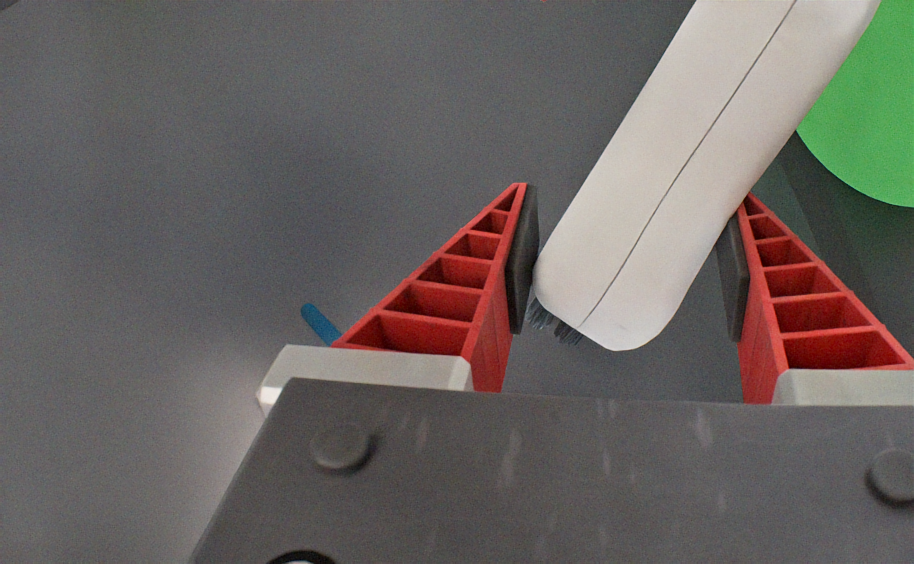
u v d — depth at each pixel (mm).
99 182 414
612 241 124
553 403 69
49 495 354
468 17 414
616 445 64
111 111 431
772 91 109
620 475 61
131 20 455
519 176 376
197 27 442
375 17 423
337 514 61
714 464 60
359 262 373
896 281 330
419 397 73
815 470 57
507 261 125
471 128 389
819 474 57
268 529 60
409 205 379
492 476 63
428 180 383
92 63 448
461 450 66
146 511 345
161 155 413
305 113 407
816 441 60
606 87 387
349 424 68
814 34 101
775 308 101
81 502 350
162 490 347
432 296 117
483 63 402
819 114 327
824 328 104
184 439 355
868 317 94
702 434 63
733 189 122
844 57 104
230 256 384
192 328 374
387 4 425
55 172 422
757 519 54
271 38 429
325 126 402
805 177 355
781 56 105
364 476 64
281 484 65
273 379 94
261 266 380
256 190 395
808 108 111
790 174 356
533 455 64
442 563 55
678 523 55
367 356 96
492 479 62
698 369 332
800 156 359
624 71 389
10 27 478
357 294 367
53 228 409
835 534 51
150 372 369
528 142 382
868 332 92
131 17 456
